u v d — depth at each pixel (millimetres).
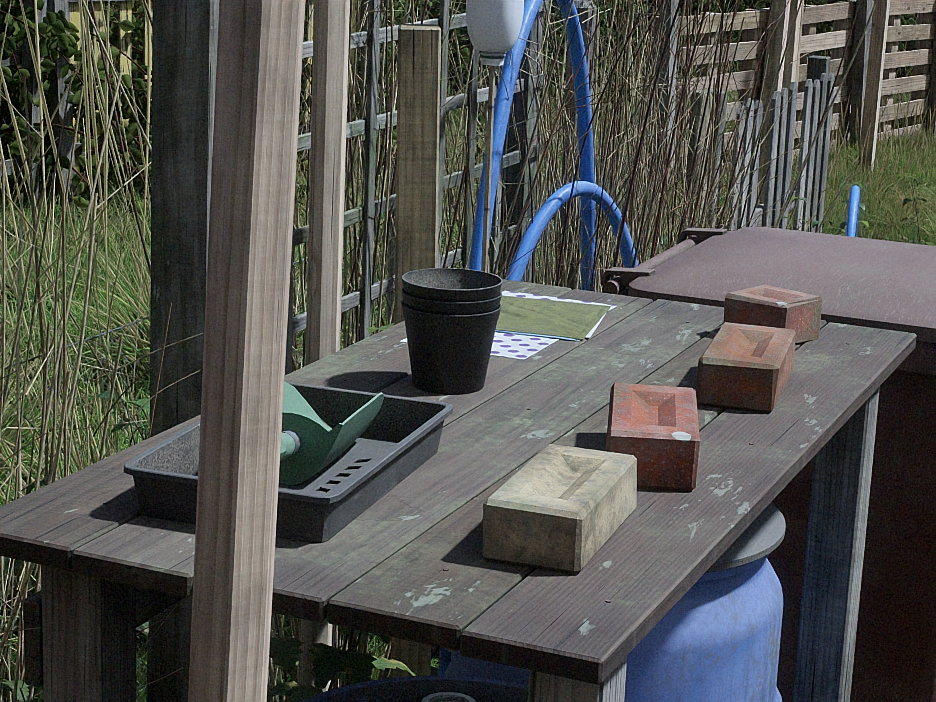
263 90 1416
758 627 2620
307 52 3286
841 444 2863
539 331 2847
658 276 3348
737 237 3616
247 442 1482
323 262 3139
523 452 2287
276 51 1414
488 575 1894
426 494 2125
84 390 6441
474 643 1754
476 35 3227
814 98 7322
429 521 2040
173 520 2012
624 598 1849
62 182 4152
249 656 1532
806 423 2450
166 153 2730
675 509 2107
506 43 3228
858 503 2874
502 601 1830
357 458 2227
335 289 3159
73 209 9315
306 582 1858
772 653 2678
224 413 1476
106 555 1908
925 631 3282
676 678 2557
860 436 2849
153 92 2711
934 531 3230
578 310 2987
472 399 2500
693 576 1947
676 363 2717
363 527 2014
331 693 2471
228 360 1465
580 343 2816
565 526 1890
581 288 4403
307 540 1965
